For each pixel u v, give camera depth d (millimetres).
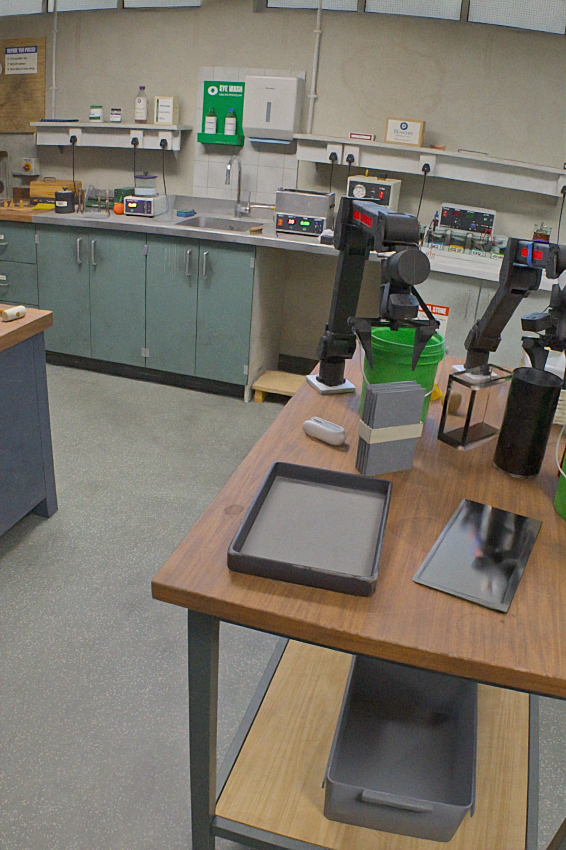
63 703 1760
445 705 1584
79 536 2465
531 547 1089
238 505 1155
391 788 1385
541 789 1612
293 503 1161
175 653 1984
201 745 1153
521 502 1238
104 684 1842
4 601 2101
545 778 1644
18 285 3751
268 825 1288
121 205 3605
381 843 1265
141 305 3589
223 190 3786
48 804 1469
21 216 3525
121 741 1670
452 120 3301
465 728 1455
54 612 2085
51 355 3970
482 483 1293
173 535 2529
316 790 1376
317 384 1640
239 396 3734
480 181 3245
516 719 1585
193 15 3401
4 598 2114
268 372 3831
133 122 3757
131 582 2261
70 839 1394
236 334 3509
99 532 2501
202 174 3777
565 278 1231
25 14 3718
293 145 3572
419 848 1256
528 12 3045
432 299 3154
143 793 1535
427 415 1563
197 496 2790
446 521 1161
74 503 2659
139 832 1436
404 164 3314
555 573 1043
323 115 3469
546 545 1114
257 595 949
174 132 3557
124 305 3617
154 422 3373
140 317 3621
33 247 3620
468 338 1781
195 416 3473
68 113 3833
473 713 1418
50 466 2492
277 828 1283
